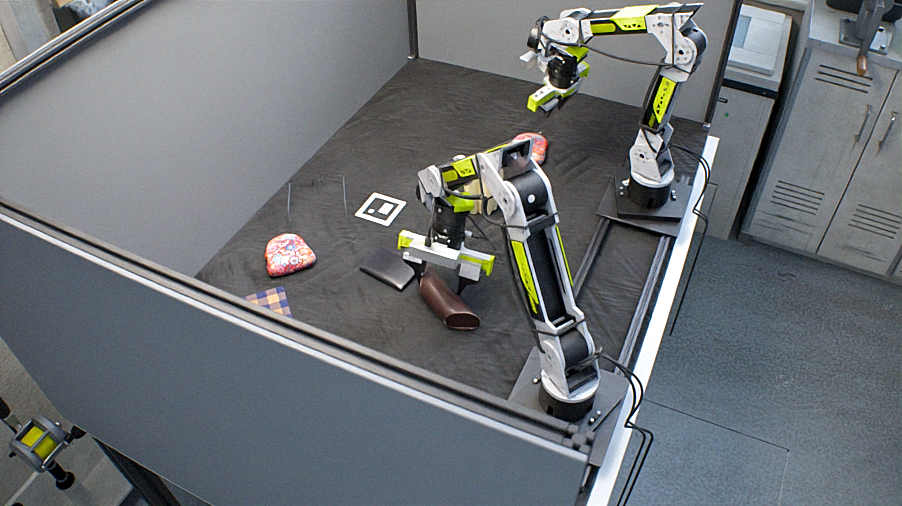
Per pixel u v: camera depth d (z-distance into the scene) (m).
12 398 1.506
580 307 1.332
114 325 0.683
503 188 0.966
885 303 2.348
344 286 1.380
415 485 0.606
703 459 1.935
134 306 0.620
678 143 1.721
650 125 1.359
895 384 2.092
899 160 2.061
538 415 0.480
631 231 1.486
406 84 1.939
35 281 0.715
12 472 1.554
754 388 2.108
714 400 2.081
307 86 1.590
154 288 0.572
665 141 1.426
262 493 0.854
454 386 0.499
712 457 1.938
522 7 1.796
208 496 1.012
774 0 2.452
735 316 2.325
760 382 2.123
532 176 0.972
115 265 0.594
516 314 1.322
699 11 1.594
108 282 0.612
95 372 0.839
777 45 2.229
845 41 1.910
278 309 1.336
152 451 0.983
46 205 1.004
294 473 0.736
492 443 0.490
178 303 0.568
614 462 1.094
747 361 2.185
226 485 0.912
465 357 1.250
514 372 1.224
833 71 1.987
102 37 1.010
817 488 1.847
